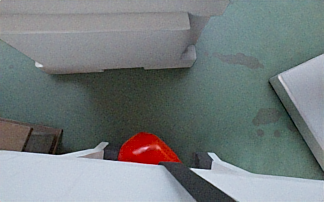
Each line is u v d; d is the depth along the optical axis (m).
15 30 0.069
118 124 0.128
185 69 0.145
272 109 0.143
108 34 0.075
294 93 0.132
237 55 0.153
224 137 0.133
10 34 0.069
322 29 0.169
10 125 0.090
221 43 0.154
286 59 0.157
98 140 0.124
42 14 0.072
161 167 0.065
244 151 0.132
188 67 0.145
